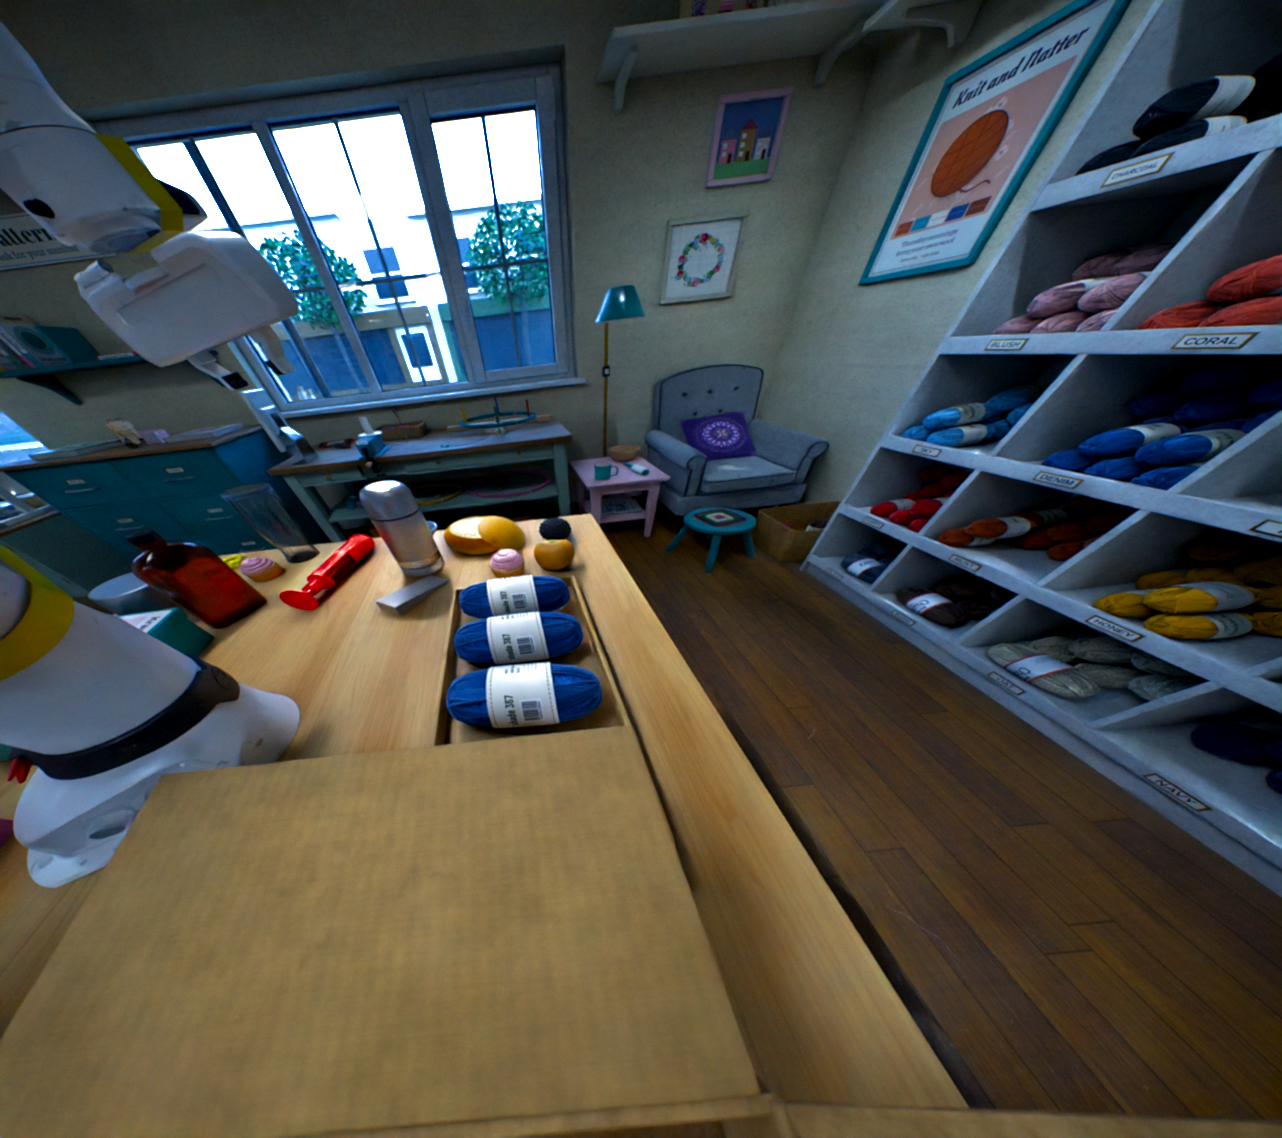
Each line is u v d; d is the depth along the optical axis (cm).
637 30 107.3
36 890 29.0
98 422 197.1
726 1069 11.1
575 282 167.0
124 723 26.6
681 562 178.9
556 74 128.6
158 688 28.2
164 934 14.7
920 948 64.2
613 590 55.6
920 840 77.0
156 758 29.1
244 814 17.8
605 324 169.8
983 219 108.4
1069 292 75.8
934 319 125.6
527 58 124.1
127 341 36.8
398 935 14.1
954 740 93.7
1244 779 73.8
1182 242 60.9
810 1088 18.1
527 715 32.7
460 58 120.7
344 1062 11.9
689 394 194.3
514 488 203.8
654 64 120.5
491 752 19.0
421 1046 12.0
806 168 145.3
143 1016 13.1
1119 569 83.1
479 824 16.6
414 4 112.8
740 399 196.5
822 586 152.0
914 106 119.5
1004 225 104.9
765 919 23.4
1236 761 76.6
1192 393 74.9
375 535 217.9
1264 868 66.0
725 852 26.6
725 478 175.1
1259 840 64.8
